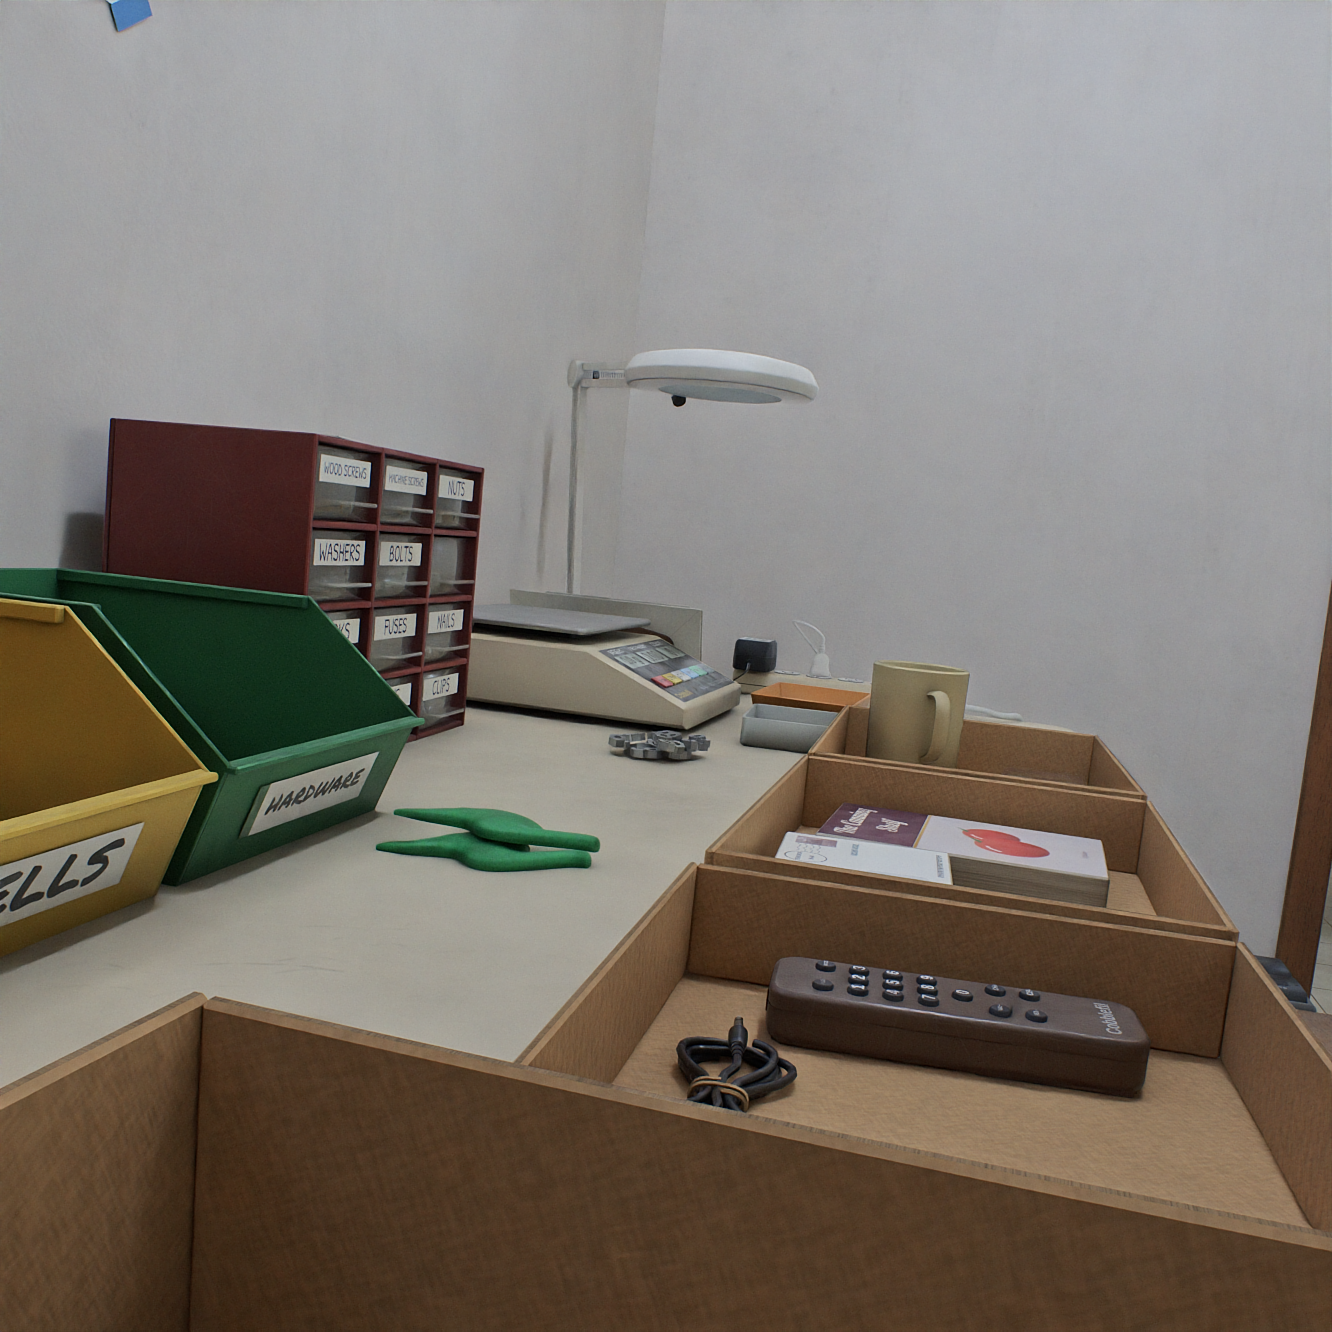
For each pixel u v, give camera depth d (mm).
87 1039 426
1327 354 1955
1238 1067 466
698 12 2148
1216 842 2052
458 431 1536
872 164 2099
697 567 2225
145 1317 201
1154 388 2021
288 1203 204
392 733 762
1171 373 2013
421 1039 455
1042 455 2071
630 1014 439
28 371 839
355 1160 200
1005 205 2054
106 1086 185
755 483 2189
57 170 840
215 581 864
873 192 2103
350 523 902
